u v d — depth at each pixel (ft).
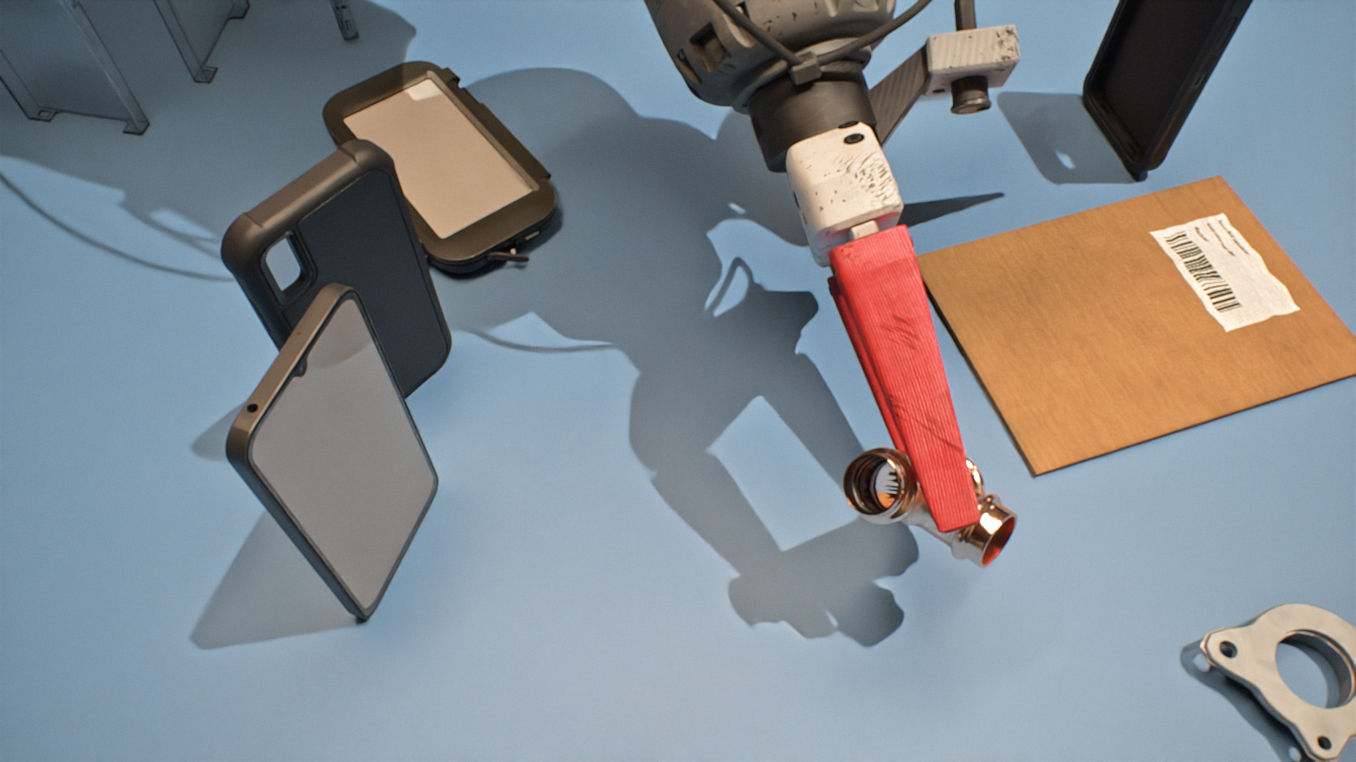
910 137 2.105
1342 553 1.612
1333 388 1.779
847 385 1.778
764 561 1.602
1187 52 1.857
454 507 1.650
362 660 1.515
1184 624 1.549
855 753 1.446
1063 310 1.851
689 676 1.504
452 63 2.221
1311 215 1.995
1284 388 1.762
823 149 1.277
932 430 1.237
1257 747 1.452
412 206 1.917
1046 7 2.332
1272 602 1.568
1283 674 1.508
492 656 1.519
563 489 1.668
